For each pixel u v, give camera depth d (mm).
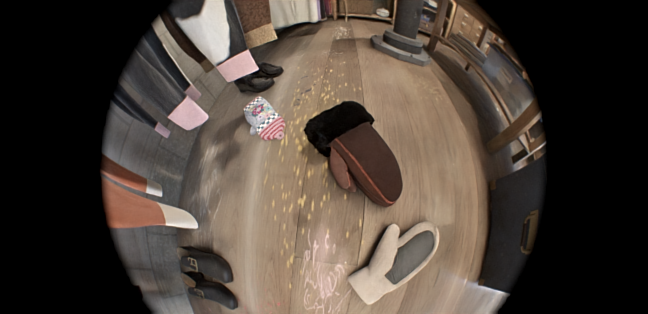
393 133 374
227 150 438
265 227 329
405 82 452
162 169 298
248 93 546
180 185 422
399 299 208
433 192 300
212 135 490
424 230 239
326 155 346
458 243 225
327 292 251
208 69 280
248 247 312
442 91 424
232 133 464
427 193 303
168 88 67
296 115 440
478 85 451
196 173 433
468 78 478
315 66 545
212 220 351
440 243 245
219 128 495
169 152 340
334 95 453
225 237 327
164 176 311
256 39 227
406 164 338
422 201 299
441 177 309
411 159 341
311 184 355
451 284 171
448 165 315
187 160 473
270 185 368
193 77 367
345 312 218
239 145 434
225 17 76
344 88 462
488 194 236
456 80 459
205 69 275
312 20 422
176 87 73
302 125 421
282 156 393
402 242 243
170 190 348
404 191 316
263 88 506
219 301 194
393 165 264
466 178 287
